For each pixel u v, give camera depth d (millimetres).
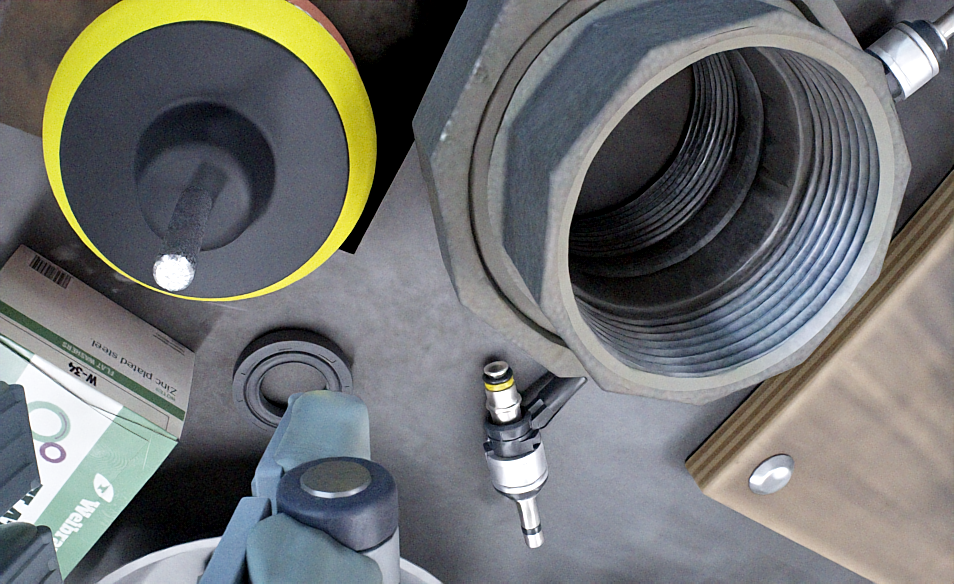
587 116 117
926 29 198
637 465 283
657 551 315
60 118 139
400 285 219
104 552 242
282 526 77
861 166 141
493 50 133
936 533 343
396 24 182
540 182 123
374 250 211
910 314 254
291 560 72
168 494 236
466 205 147
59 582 121
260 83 142
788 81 151
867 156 140
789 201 166
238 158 133
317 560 74
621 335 157
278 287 176
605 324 158
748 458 269
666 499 298
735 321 163
